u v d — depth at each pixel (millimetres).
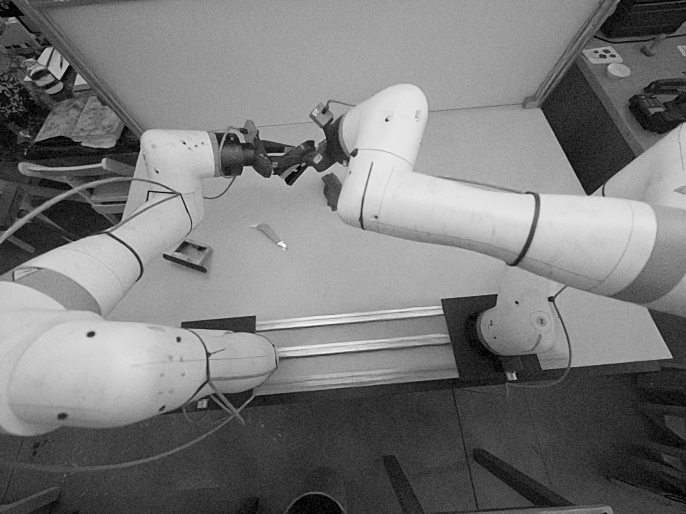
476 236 367
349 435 1515
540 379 841
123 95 1108
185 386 321
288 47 995
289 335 916
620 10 1242
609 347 868
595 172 1252
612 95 1164
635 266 297
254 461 1482
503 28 995
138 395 255
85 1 800
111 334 275
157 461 1497
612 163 1173
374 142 402
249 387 567
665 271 289
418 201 375
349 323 920
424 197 374
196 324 905
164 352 287
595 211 315
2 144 1436
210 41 956
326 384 826
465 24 973
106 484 1465
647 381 1516
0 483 1482
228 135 626
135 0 808
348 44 1002
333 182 1101
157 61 1002
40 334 273
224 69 1047
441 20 955
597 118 1224
